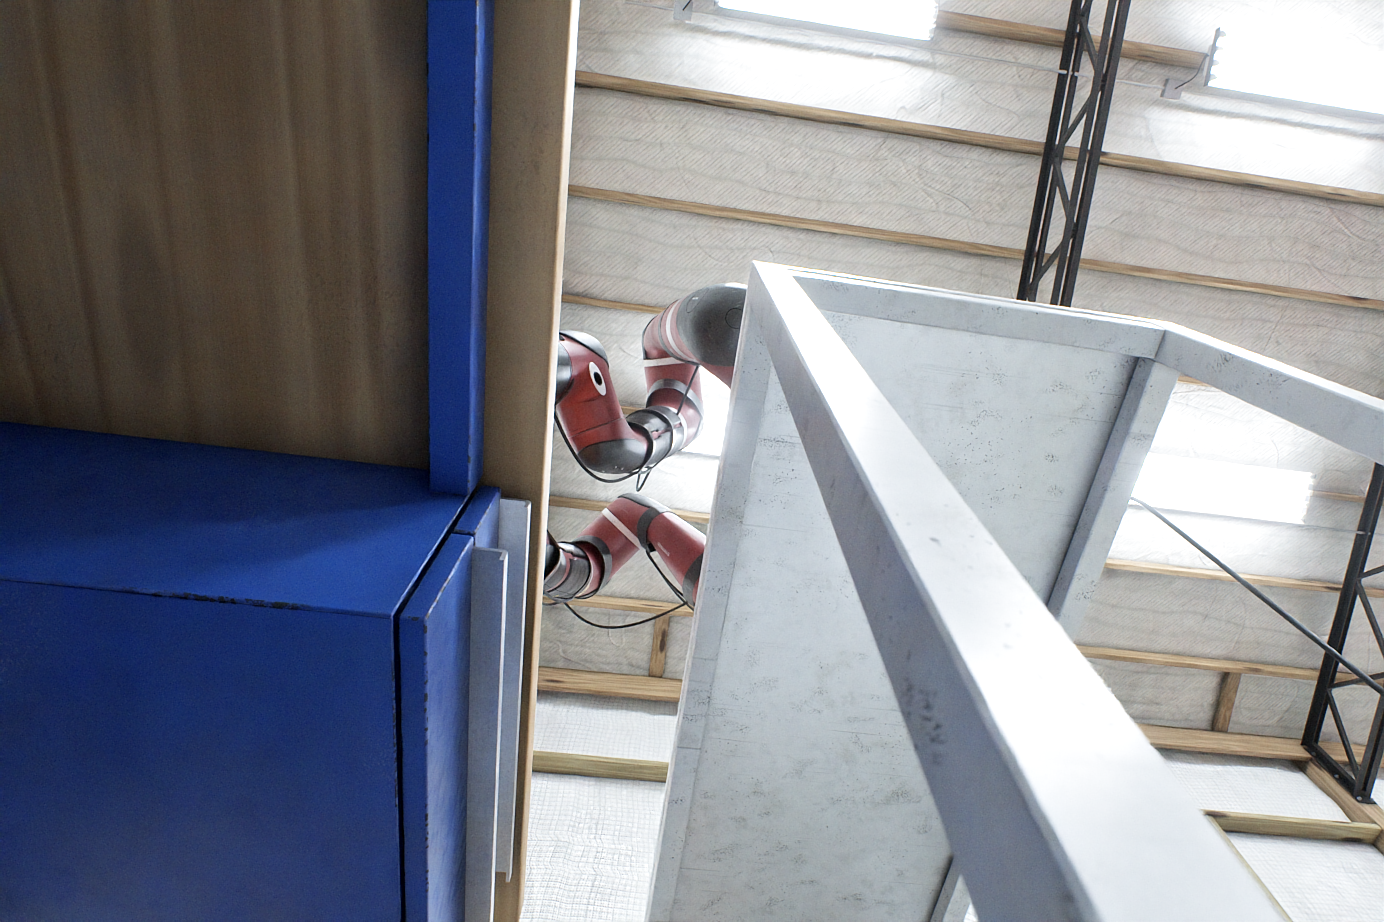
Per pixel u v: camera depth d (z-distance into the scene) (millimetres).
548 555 1078
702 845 1008
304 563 561
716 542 800
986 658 163
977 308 711
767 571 849
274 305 674
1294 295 4824
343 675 539
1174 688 5330
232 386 701
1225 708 5297
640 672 5097
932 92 4596
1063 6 4558
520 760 880
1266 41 4433
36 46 593
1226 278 4746
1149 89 4677
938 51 4416
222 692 542
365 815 590
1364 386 5050
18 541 538
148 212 641
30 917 624
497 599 664
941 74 4582
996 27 4453
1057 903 116
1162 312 4898
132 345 684
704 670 863
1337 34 4685
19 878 607
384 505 659
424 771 582
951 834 154
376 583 551
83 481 627
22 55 595
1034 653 168
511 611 785
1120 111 4685
